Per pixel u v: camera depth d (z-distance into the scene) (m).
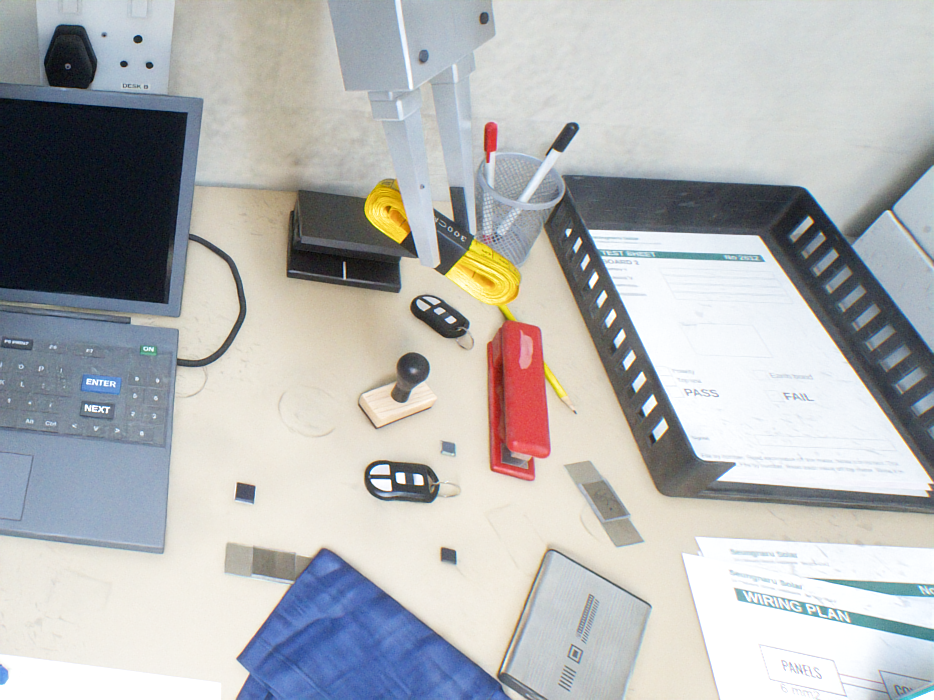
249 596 0.639
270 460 0.719
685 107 0.847
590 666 0.593
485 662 0.607
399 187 0.468
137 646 0.613
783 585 0.645
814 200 0.857
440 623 0.626
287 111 0.892
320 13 0.806
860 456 0.719
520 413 0.700
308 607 0.626
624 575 0.652
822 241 0.929
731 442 0.728
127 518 0.668
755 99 0.834
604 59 0.816
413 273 0.871
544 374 0.729
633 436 0.738
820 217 0.847
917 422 0.730
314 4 0.799
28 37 0.853
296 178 0.959
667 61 0.811
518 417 0.697
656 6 0.772
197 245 0.896
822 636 0.619
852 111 0.834
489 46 0.816
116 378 0.758
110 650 0.611
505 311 0.828
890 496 0.696
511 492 0.700
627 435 0.739
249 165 0.951
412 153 0.429
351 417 0.749
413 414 0.749
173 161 0.729
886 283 0.848
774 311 0.831
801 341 0.805
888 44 0.779
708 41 0.793
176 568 0.653
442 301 0.829
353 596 0.628
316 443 0.731
